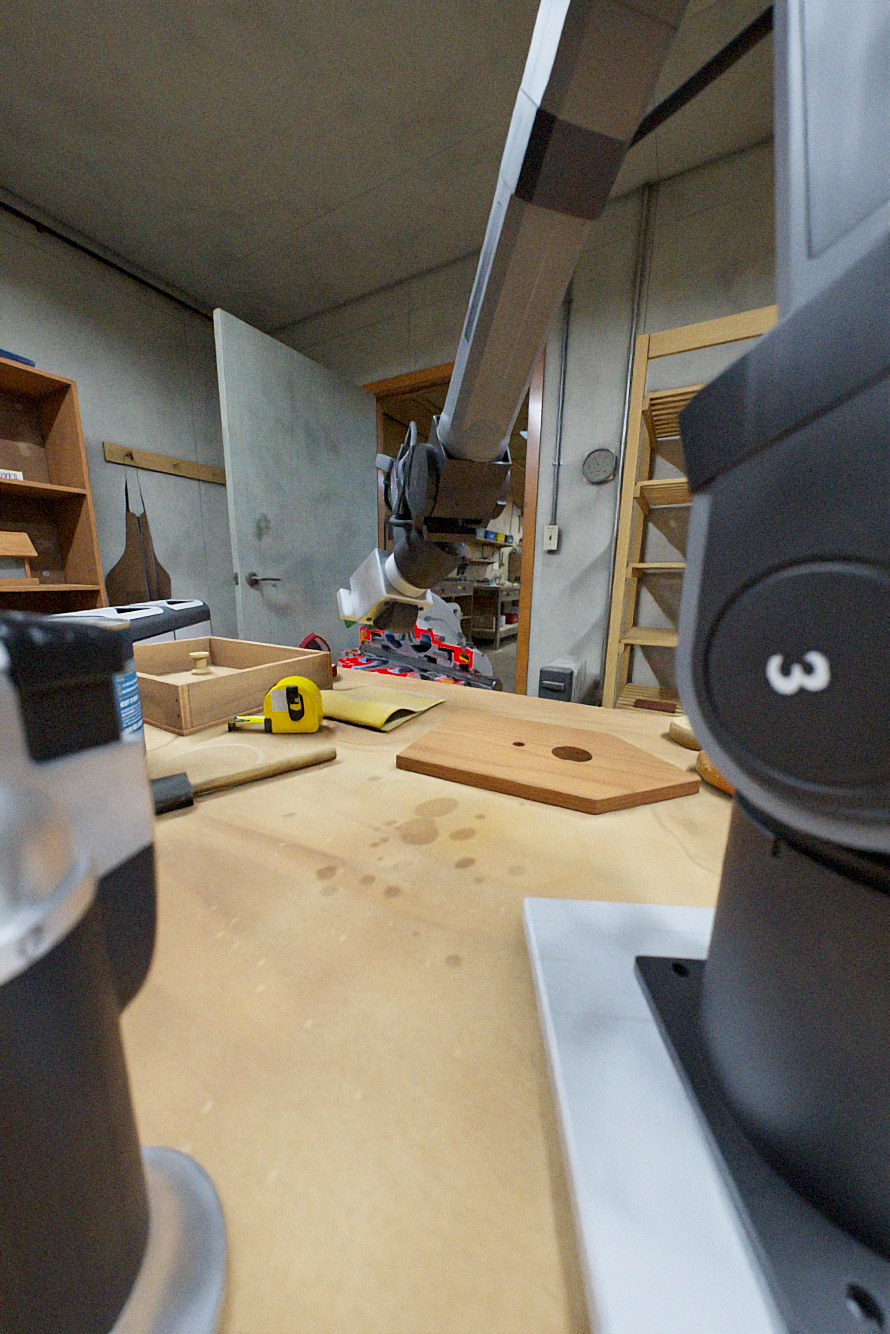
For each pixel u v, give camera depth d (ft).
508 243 0.722
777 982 0.312
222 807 0.918
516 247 0.722
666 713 5.339
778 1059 0.314
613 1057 0.413
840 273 0.229
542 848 0.794
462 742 1.182
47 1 3.977
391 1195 0.348
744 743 0.296
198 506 8.788
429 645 6.753
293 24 4.121
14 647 0.202
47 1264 0.211
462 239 6.739
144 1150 0.361
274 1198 0.346
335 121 5.001
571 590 7.143
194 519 8.745
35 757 0.218
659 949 0.534
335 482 7.699
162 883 0.693
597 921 0.576
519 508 25.234
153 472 7.989
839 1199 0.292
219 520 9.213
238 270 7.498
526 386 0.940
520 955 0.570
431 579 1.399
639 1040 0.429
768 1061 0.321
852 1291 0.274
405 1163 0.367
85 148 5.360
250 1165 0.365
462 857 0.766
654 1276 0.284
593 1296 0.283
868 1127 0.276
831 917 0.279
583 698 6.945
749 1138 0.339
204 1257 0.303
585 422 6.624
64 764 0.224
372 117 4.952
